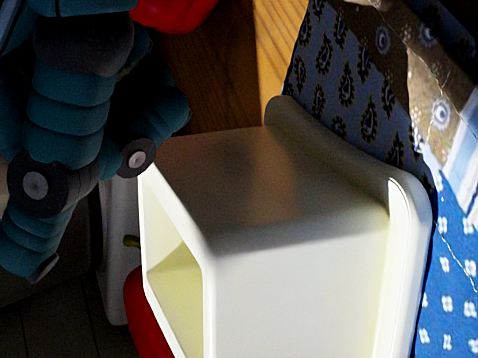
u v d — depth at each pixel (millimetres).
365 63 248
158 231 301
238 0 400
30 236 132
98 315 733
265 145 279
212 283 209
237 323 217
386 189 225
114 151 157
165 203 249
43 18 116
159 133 165
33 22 118
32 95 122
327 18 269
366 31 244
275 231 213
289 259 215
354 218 221
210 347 218
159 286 299
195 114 513
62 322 718
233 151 272
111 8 115
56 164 124
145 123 162
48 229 131
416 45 215
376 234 223
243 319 218
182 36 521
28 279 138
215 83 459
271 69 367
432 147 214
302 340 230
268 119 313
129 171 164
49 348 694
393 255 225
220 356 220
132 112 163
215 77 458
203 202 229
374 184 232
